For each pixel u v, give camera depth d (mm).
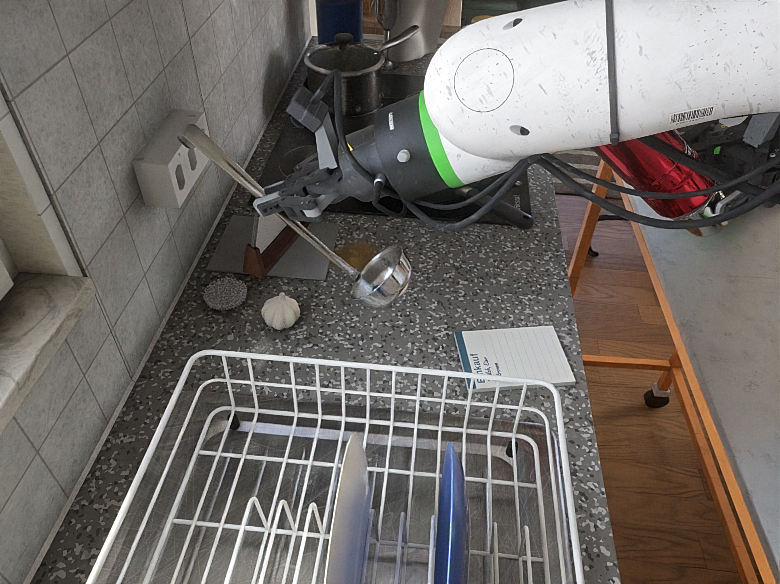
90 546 668
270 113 1379
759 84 390
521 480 735
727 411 801
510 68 423
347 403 810
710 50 386
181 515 699
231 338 890
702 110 412
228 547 673
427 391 827
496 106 434
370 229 1085
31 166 598
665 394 1871
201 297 951
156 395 814
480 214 564
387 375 846
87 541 672
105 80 705
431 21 1574
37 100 592
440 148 584
